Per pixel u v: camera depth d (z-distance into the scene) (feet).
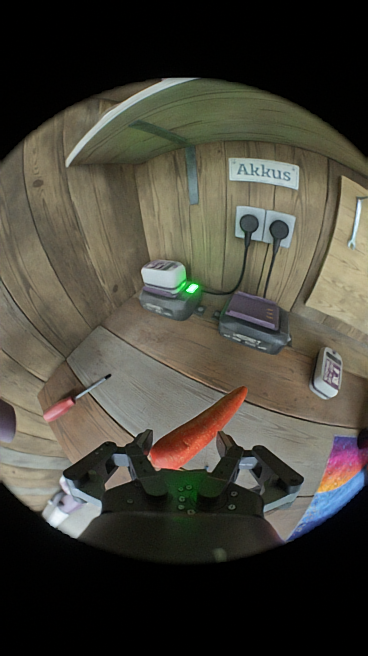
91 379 0.831
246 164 0.517
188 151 0.570
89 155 0.336
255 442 0.503
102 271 1.150
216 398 0.720
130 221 1.178
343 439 0.279
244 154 0.463
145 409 0.696
